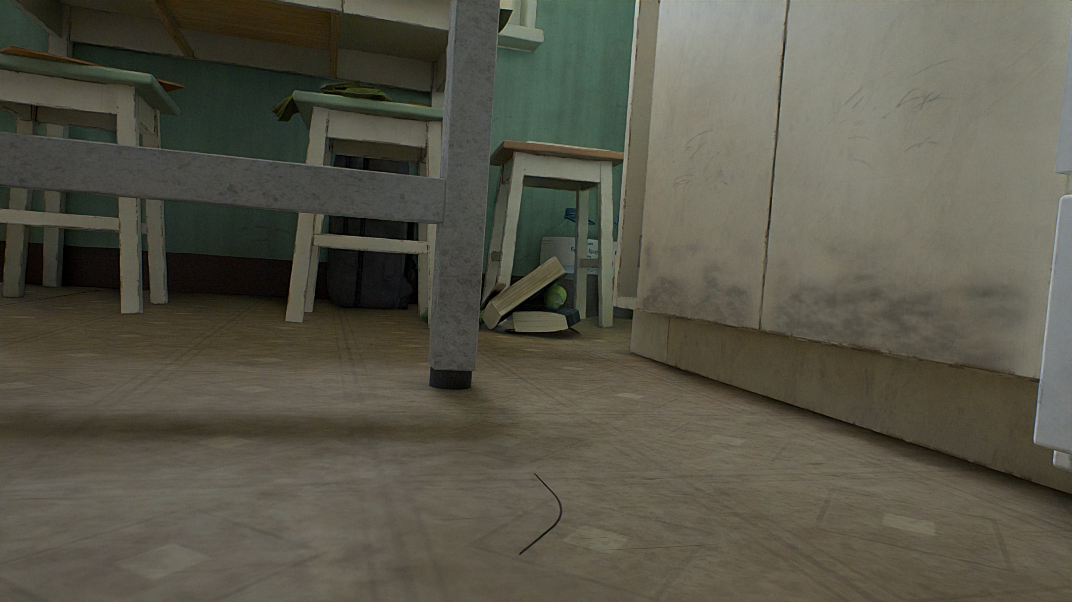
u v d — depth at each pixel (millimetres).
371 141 1406
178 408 582
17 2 1549
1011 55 507
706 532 382
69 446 457
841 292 661
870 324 624
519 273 2301
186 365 791
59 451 445
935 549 381
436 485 430
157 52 1882
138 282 1307
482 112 748
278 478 422
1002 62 514
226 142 2020
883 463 566
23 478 392
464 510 390
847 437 657
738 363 922
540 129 2287
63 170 642
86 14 1829
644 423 656
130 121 1302
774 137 773
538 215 2306
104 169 651
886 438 665
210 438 499
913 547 382
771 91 783
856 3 662
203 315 1379
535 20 2257
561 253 2114
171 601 269
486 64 745
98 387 642
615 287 1226
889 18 621
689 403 778
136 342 945
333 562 313
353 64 2029
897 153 604
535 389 798
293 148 2074
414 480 436
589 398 765
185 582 285
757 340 885
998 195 511
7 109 1332
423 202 737
